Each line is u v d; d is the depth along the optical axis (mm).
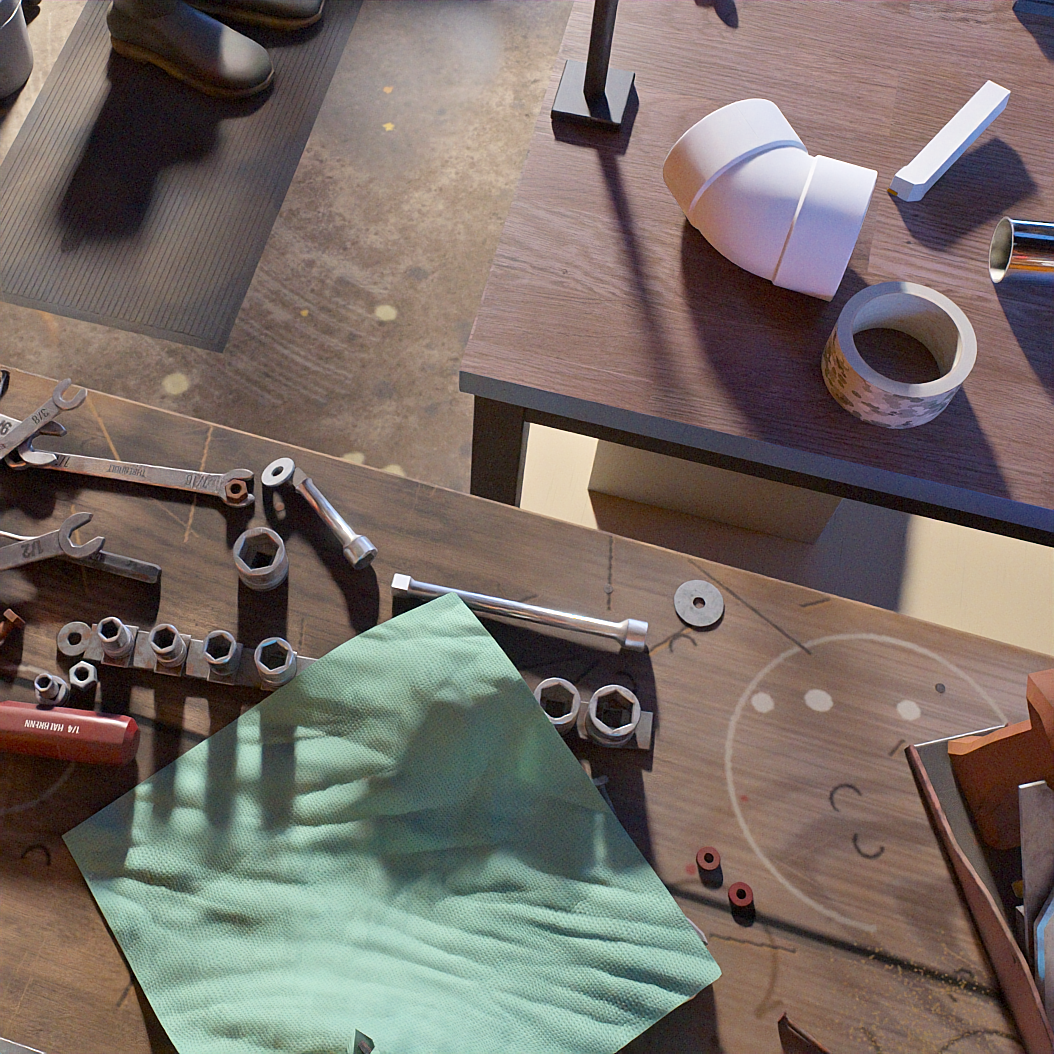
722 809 745
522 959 702
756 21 1191
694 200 1028
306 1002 670
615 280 1068
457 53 2254
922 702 770
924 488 990
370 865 734
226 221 2100
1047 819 648
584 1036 682
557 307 1058
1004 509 984
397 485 844
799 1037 691
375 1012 656
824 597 801
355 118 2195
